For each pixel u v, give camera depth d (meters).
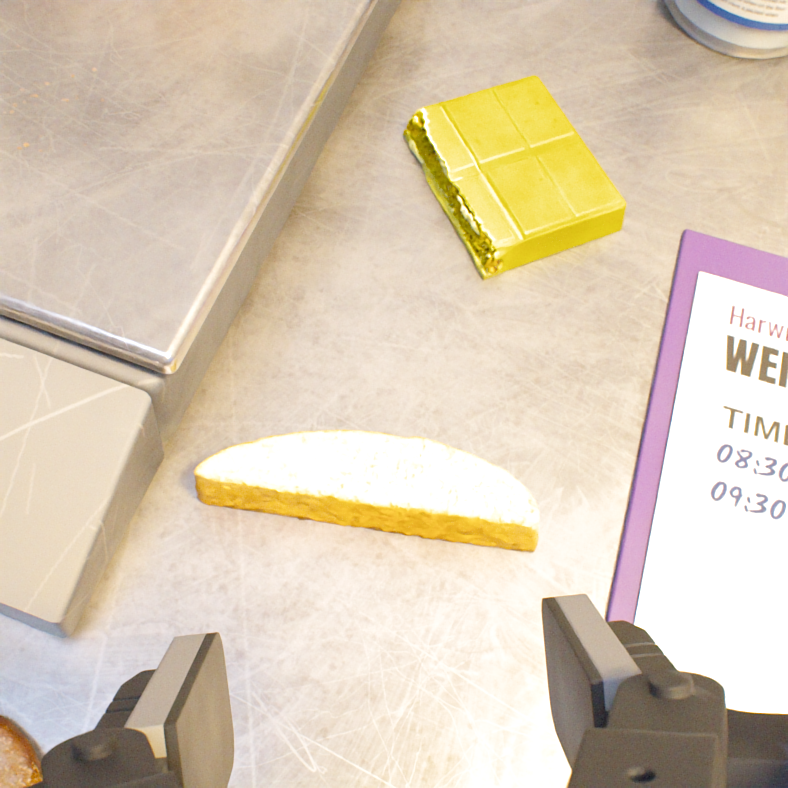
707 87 0.469
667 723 0.109
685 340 0.397
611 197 0.412
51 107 0.350
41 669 0.323
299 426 0.370
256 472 0.334
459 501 0.334
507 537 0.343
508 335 0.396
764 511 0.363
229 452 0.337
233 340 0.385
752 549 0.356
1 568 0.310
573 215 0.407
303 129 0.358
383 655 0.333
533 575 0.350
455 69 0.462
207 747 0.142
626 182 0.438
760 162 0.449
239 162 0.344
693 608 0.344
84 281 0.317
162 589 0.338
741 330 0.400
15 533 0.311
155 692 0.136
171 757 0.125
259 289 0.397
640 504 0.363
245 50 0.369
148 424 0.321
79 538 0.310
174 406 0.341
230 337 0.386
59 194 0.332
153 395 0.322
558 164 0.418
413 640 0.336
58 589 0.308
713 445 0.375
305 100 0.360
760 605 0.347
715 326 0.400
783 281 0.415
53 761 0.116
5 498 0.313
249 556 0.346
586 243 0.420
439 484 0.336
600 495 0.366
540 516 0.361
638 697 0.116
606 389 0.388
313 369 0.382
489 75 0.462
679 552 0.353
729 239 0.427
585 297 0.407
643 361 0.395
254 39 0.372
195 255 0.325
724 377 0.389
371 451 0.341
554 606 0.153
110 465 0.313
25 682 0.321
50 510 0.312
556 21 0.482
